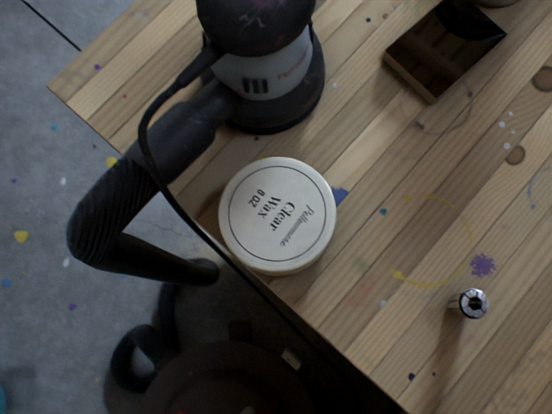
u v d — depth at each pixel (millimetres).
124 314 1352
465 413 443
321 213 435
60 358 1330
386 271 471
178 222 1403
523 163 491
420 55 500
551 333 457
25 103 1487
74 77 518
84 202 410
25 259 1387
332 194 439
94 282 1371
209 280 1017
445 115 503
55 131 1467
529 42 519
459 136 498
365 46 521
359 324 461
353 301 465
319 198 437
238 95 455
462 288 466
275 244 429
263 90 436
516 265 470
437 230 478
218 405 815
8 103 1488
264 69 414
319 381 1308
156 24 530
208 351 937
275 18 366
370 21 527
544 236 476
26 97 1491
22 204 1421
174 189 491
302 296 467
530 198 484
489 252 473
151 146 417
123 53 523
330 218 434
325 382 1307
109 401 1305
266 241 430
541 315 460
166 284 1326
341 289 468
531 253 472
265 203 437
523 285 466
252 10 363
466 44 502
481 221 480
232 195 439
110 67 520
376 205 484
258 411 823
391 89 510
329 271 472
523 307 462
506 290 465
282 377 923
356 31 524
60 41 1529
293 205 436
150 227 1402
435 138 498
